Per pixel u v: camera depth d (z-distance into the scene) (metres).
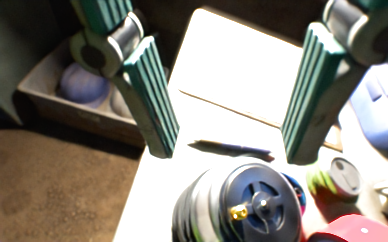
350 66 0.057
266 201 0.134
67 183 0.851
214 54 0.381
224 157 0.280
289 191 0.145
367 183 0.328
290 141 0.089
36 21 0.786
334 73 0.058
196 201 0.164
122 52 0.068
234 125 0.313
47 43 0.881
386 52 0.051
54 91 0.943
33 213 0.771
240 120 0.321
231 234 0.122
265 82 0.380
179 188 0.242
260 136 0.316
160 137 0.093
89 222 0.803
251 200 0.136
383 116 0.356
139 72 0.071
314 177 0.276
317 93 0.064
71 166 0.888
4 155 0.841
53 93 0.937
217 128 0.301
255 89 0.362
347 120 0.397
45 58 0.831
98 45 0.062
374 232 0.193
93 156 0.934
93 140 0.971
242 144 0.287
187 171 0.255
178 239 0.210
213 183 0.140
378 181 0.337
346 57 0.060
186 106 0.306
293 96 0.088
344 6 0.058
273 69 0.408
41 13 0.798
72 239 0.763
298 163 0.090
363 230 0.196
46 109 0.857
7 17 0.665
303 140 0.080
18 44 0.738
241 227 0.123
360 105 0.406
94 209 0.830
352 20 0.053
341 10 0.058
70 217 0.795
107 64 0.067
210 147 0.282
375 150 0.374
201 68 0.351
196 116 0.302
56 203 0.806
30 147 0.882
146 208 0.221
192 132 0.286
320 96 0.065
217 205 0.132
